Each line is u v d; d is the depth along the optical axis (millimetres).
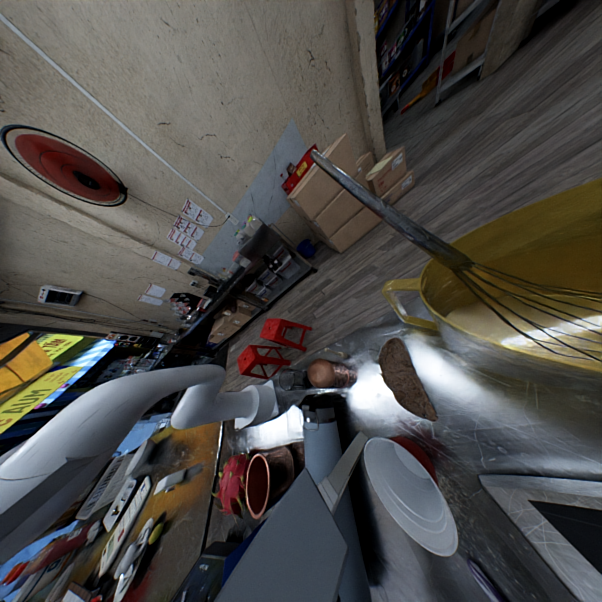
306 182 1361
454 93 2030
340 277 1690
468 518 216
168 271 2330
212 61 1310
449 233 1141
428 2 2846
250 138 1565
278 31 1308
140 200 1707
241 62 1335
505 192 1062
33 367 2904
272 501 302
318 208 1516
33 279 2087
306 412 327
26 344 2484
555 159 1007
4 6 1162
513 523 172
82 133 1404
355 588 219
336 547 113
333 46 1396
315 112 1561
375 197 139
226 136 1526
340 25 1360
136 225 1850
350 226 1656
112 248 1974
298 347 1421
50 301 2225
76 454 181
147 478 791
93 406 190
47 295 2165
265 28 1291
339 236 1715
